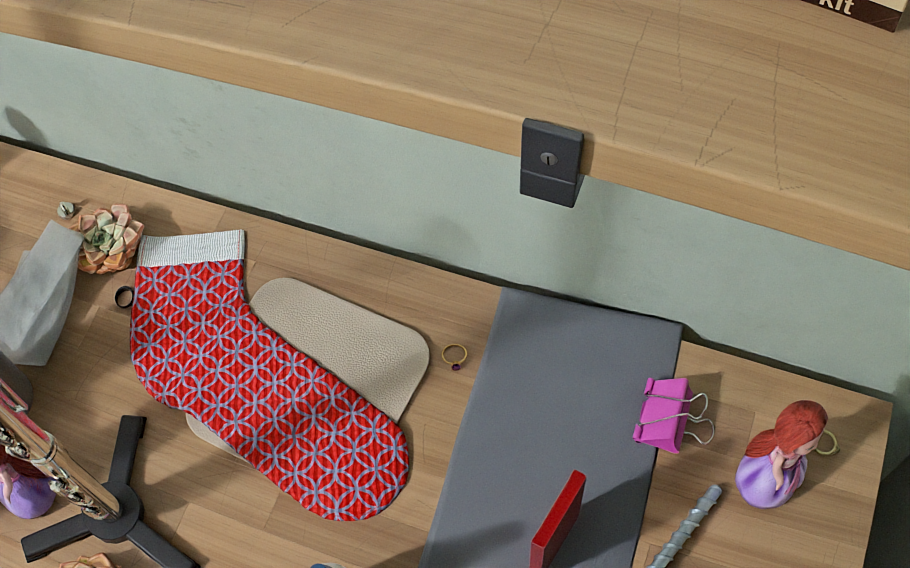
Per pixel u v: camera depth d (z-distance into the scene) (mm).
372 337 797
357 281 827
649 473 737
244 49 342
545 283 823
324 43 341
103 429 770
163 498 741
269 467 742
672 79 328
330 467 741
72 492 636
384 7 349
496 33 341
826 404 758
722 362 780
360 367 785
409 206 794
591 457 744
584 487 660
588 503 727
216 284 826
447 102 328
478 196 747
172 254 841
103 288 833
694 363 780
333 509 727
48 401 783
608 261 760
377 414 760
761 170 309
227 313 809
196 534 727
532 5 347
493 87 329
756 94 324
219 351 791
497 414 763
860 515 713
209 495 742
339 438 752
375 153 745
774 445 676
